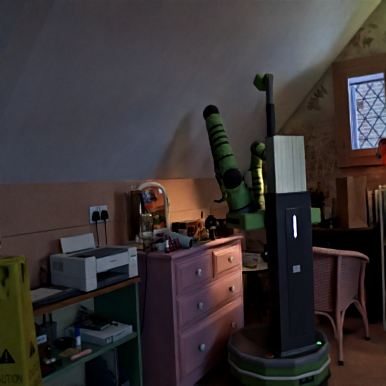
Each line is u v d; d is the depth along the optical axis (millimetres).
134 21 1799
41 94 1729
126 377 2216
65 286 1968
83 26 1632
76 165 2243
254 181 2837
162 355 2294
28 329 1355
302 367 2124
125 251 2125
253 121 3464
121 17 1733
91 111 2022
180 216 3258
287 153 2221
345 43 3634
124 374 2224
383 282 3129
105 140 2265
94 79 1883
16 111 1698
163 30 1964
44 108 1796
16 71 1561
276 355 2173
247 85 2940
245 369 2216
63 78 1751
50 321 2016
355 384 2335
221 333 2673
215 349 2596
